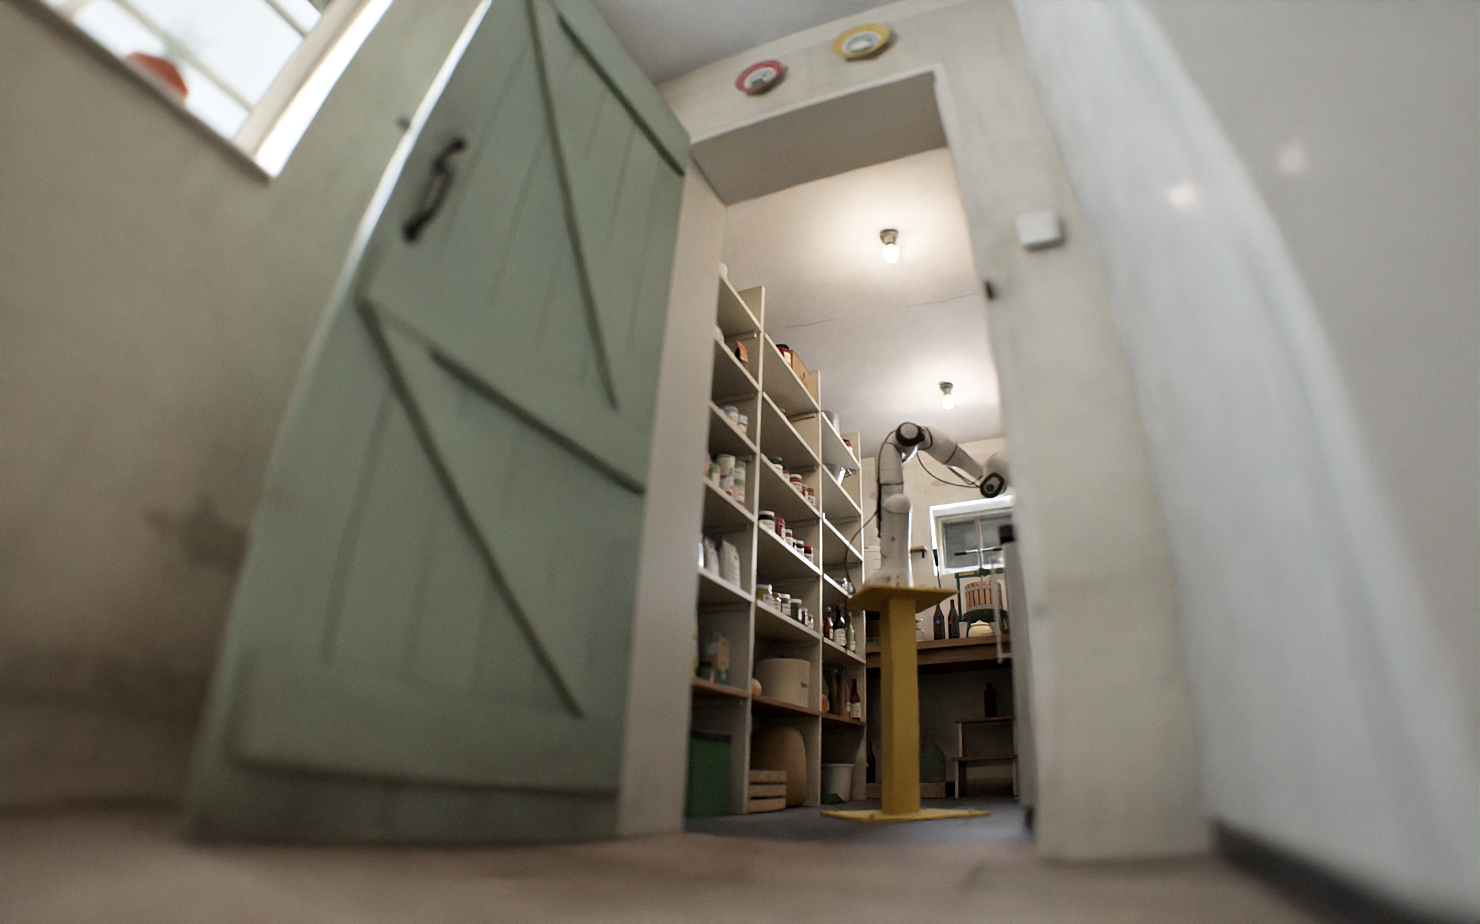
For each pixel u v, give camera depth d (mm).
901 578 2471
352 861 663
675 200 1898
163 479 881
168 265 915
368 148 1334
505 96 1271
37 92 765
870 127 2007
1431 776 283
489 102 1225
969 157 1602
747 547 2669
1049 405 1257
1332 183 402
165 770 796
